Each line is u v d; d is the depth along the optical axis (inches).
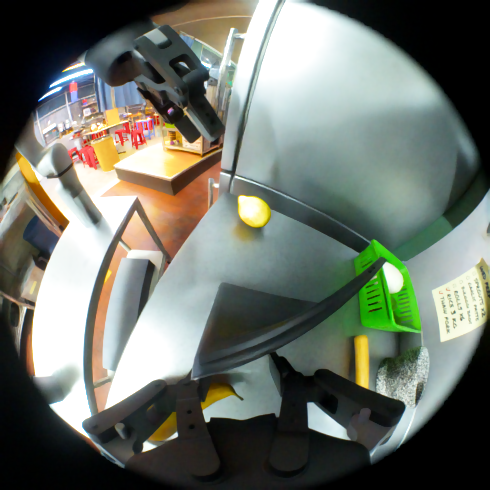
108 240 12.14
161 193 57.36
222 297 4.77
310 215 14.83
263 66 4.52
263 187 13.93
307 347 6.39
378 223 11.62
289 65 4.03
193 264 7.79
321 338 6.84
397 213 9.44
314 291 8.75
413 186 6.45
